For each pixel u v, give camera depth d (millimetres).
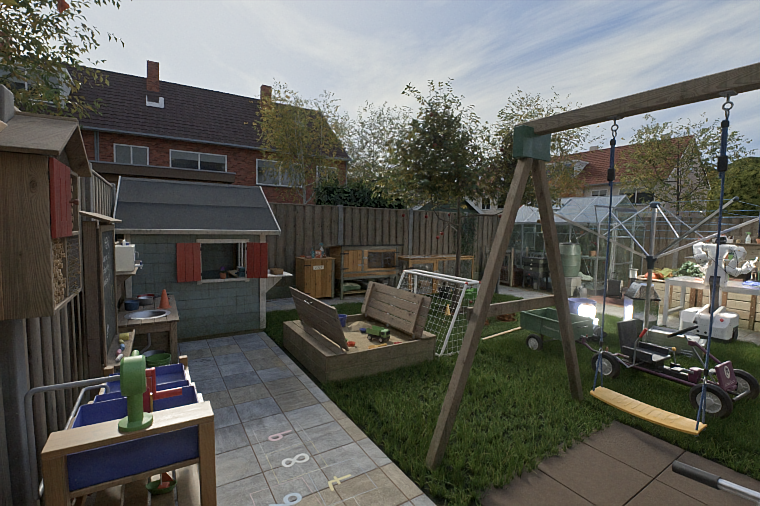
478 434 2402
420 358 3685
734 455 2162
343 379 3217
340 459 2162
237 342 4260
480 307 2181
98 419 1261
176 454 1111
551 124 2209
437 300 6996
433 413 2662
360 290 7278
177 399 1397
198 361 3640
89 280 1960
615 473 2057
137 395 1031
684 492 1896
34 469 921
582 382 3243
